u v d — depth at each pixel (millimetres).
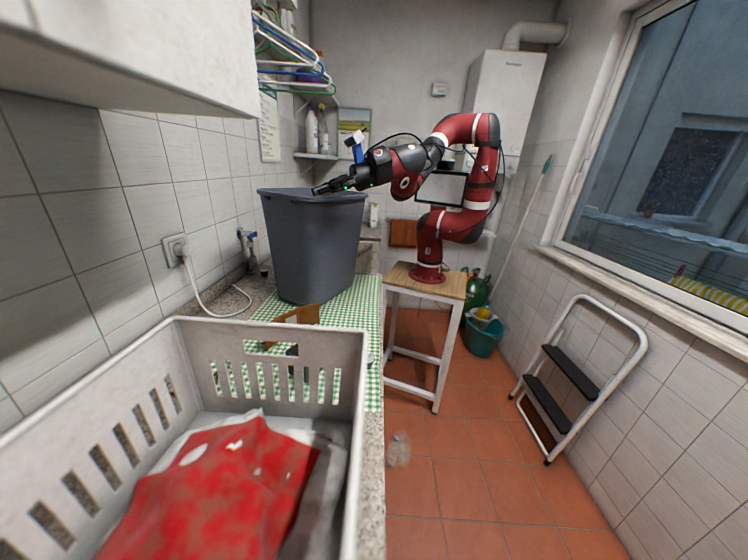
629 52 1240
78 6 196
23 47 198
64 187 460
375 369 647
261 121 1173
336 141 2072
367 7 1737
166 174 678
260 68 1141
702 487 817
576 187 1512
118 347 581
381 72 1880
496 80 1642
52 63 233
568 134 1520
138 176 599
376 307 928
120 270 573
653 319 993
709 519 795
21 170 403
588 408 1179
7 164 388
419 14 1744
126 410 356
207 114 479
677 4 1048
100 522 325
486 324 2078
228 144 941
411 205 2260
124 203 571
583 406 1280
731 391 768
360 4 1732
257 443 393
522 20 1742
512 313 1977
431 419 1514
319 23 1777
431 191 1239
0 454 237
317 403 493
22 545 253
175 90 316
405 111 1975
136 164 592
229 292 953
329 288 902
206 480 318
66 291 474
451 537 1034
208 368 468
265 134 1222
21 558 316
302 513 356
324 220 757
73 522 296
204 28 331
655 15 1132
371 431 497
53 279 454
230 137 951
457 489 1191
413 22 1762
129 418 360
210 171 852
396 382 1582
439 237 1192
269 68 1228
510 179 2151
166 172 677
